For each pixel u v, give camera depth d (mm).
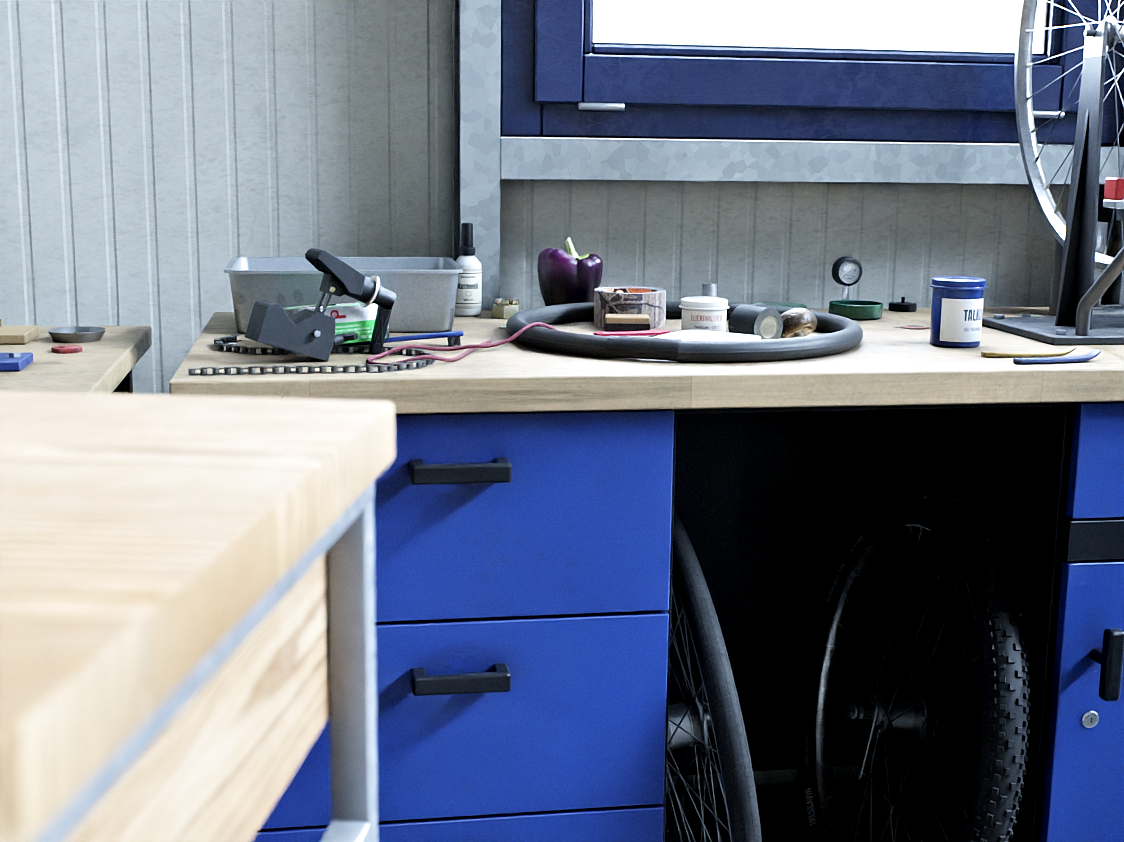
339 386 1552
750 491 2338
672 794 2570
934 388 1666
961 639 2045
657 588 1677
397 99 2283
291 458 672
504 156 2192
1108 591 1775
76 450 683
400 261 2119
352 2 2245
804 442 2338
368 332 1739
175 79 2222
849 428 2346
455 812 1687
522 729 1681
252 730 693
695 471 2316
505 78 2192
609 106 2205
